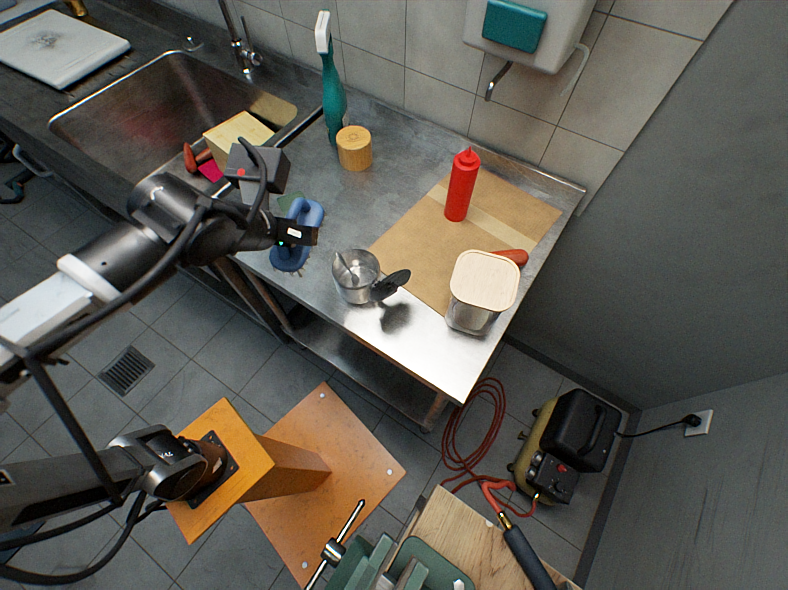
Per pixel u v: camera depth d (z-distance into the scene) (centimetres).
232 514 134.0
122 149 118.2
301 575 124.5
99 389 155.4
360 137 87.3
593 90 67.0
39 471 33.3
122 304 24.6
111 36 115.3
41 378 25.0
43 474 33.2
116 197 100.2
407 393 132.8
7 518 29.7
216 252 34.5
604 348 126.7
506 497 136.9
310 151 95.0
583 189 82.3
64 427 148.2
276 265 55.0
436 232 82.2
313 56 99.3
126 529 39.2
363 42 87.0
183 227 29.9
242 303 152.5
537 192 88.6
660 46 57.3
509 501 136.3
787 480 76.8
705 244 78.1
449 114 88.5
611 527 121.7
